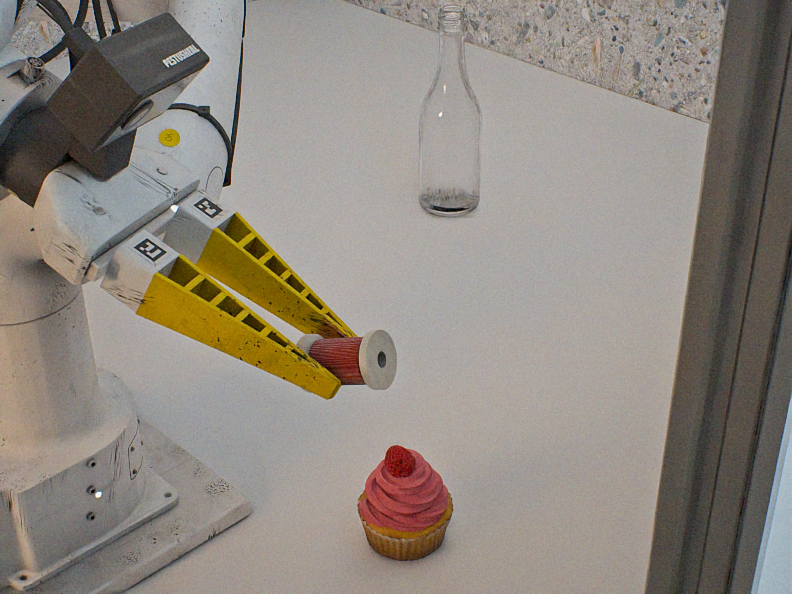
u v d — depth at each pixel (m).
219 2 0.777
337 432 0.950
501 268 1.162
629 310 1.097
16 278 0.730
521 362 1.029
